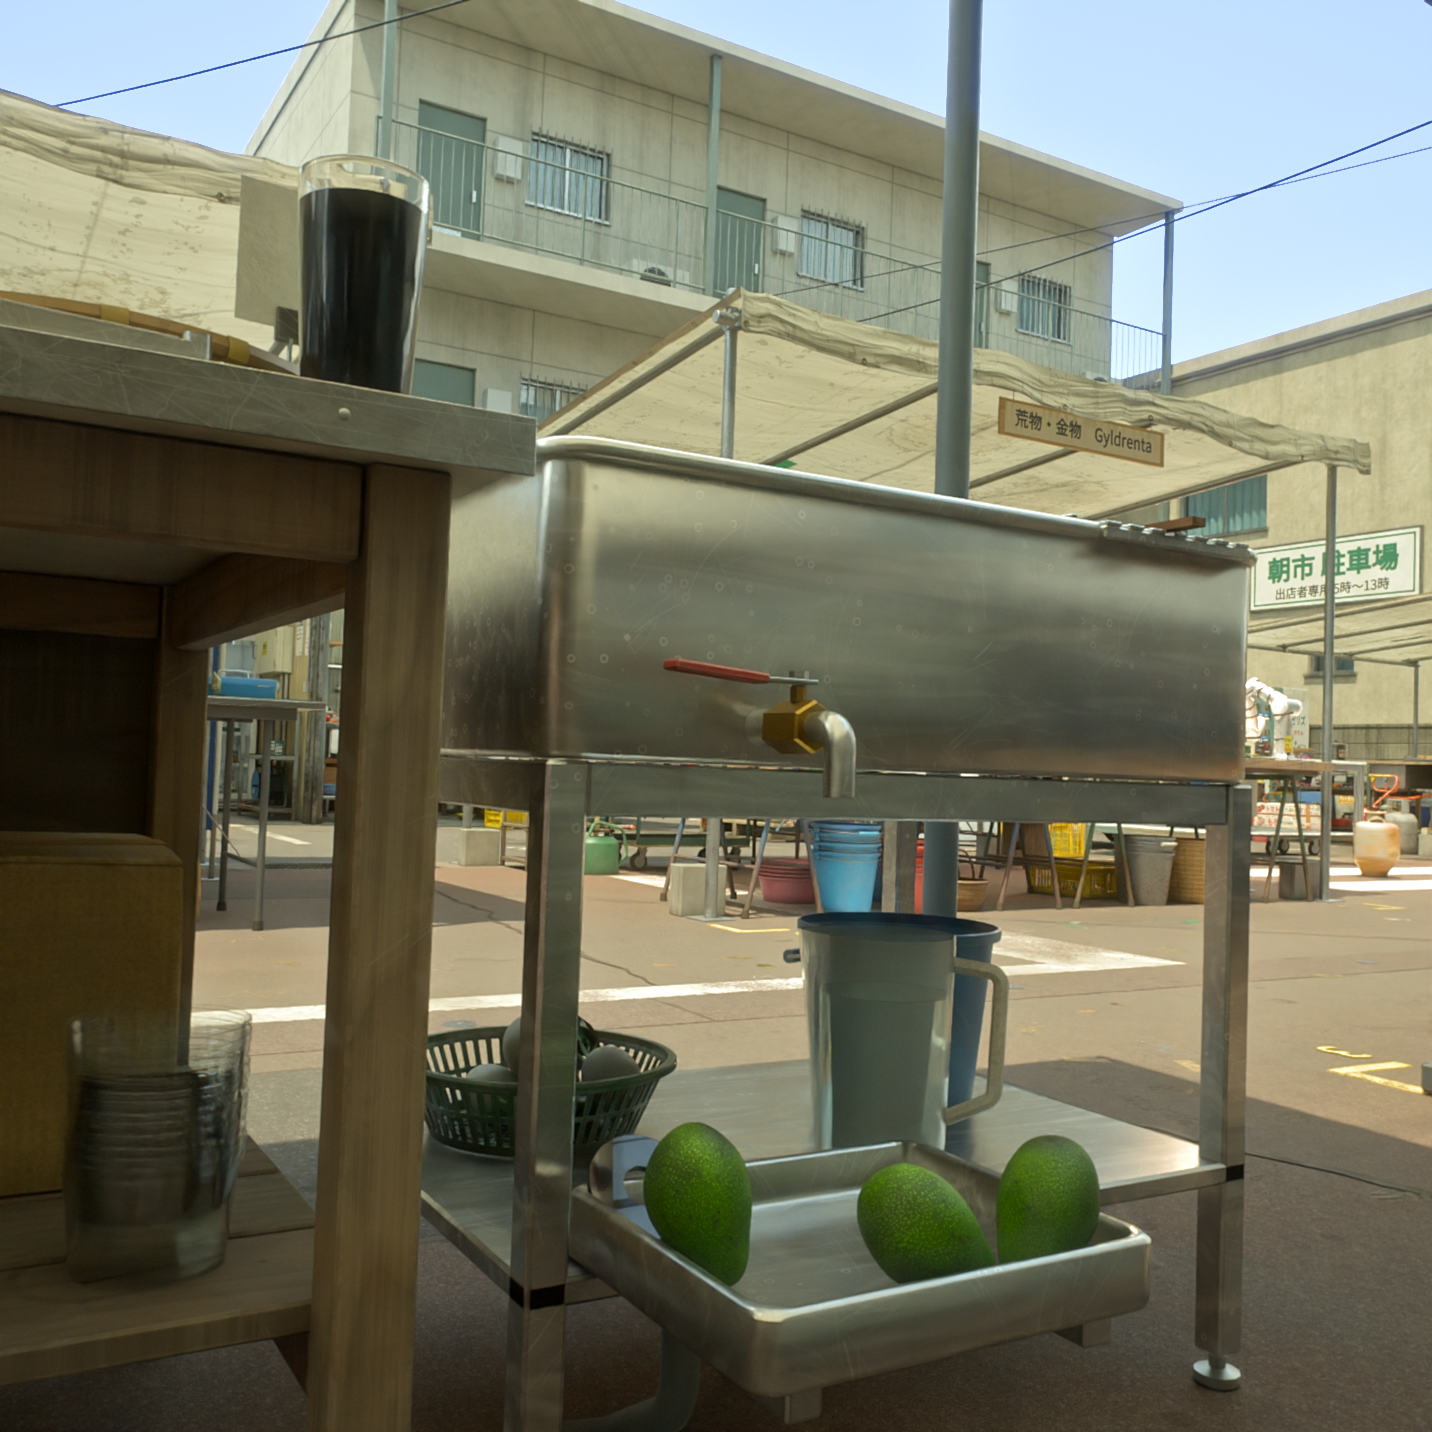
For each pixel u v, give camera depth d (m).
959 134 1.930
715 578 0.998
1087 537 1.188
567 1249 0.935
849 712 1.058
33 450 0.638
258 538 0.690
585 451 0.943
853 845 5.329
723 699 1.000
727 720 1.001
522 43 16.597
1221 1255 1.274
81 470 0.649
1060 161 19.460
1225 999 1.283
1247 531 19.478
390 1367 0.708
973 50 1.936
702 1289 0.754
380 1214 0.706
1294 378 18.986
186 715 1.290
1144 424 6.451
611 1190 0.911
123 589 1.273
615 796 0.963
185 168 3.904
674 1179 0.807
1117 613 1.209
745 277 18.337
